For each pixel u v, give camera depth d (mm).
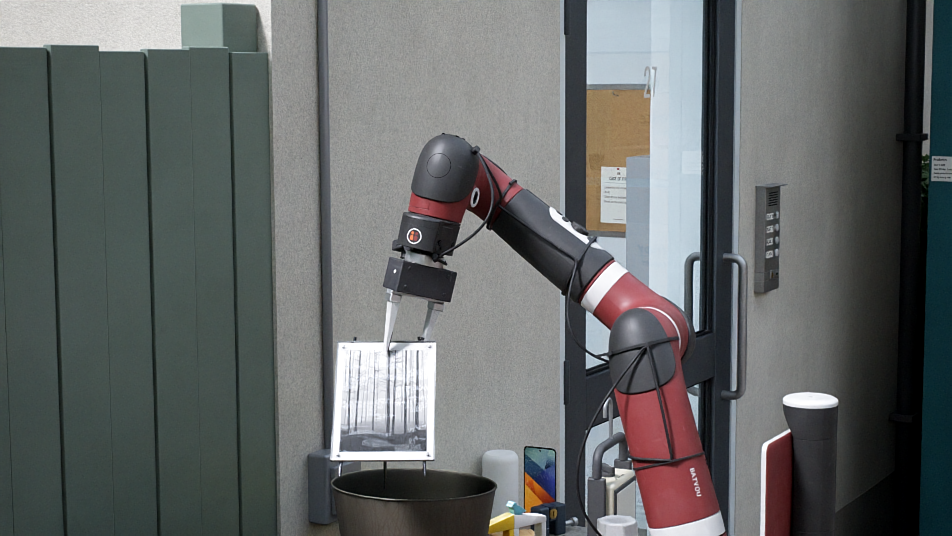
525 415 3569
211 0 2794
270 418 2805
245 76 2696
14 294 2295
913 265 5827
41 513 2363
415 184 2485
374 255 3035
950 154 4961
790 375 4997
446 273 2503
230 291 2700
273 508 2827
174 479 2601
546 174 3589
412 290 2482
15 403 2308
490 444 3445
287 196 2800
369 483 2714
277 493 2832
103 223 2432
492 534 3083
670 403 2357
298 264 2837
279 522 2836
